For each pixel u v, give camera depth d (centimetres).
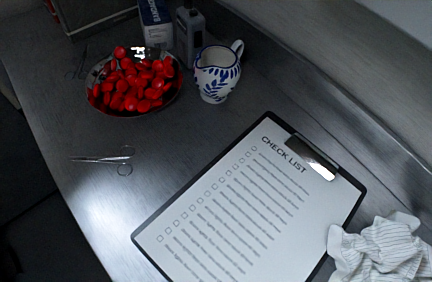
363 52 32.5
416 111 30.6
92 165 37.3
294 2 36.5
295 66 42.6
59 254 106.4
